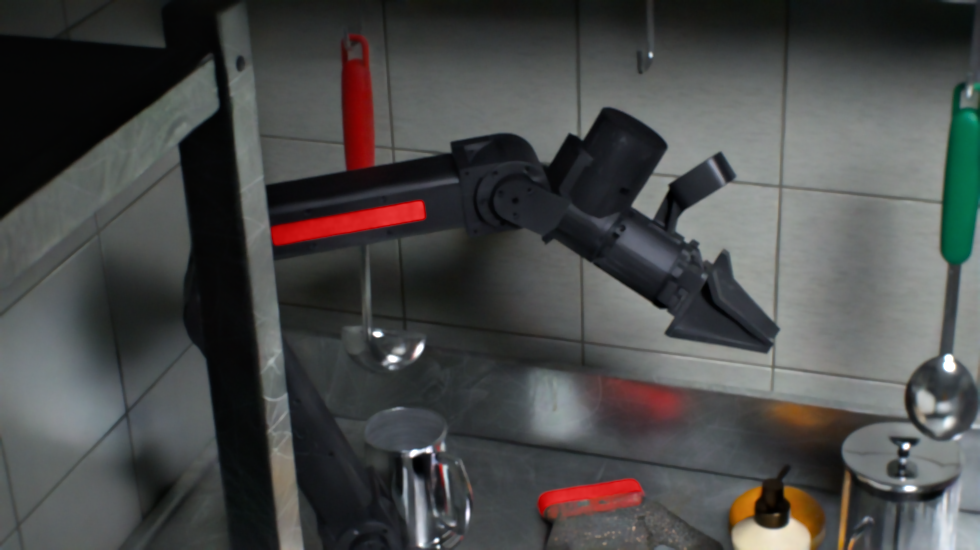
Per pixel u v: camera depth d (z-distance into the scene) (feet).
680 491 5.875
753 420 5.815
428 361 6.137
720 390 5.814
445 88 5.727
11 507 5.109
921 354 5.603
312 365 6.311
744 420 5.826
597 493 5.731
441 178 4.508
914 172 5.335
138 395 5.767
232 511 3.440
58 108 2.748
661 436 5.962
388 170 4.579
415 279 6.104
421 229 4.554
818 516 5.503
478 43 5.615
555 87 5.597
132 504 5.814
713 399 5.829
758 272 5.660
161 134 2.828
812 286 5.619
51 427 5.271
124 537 5.787
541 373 6.005
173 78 2.865
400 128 5.850
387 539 4.961
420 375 6.175
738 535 4.947
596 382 5.949
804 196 5.488
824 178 5.440
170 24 2.981
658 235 4.607
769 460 5.865
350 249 6.135
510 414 6.125
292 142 6.013
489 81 5.664
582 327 5.976
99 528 5.620
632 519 5.604
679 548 5.538
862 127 5.324
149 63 2.914
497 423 6.161
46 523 5.306
